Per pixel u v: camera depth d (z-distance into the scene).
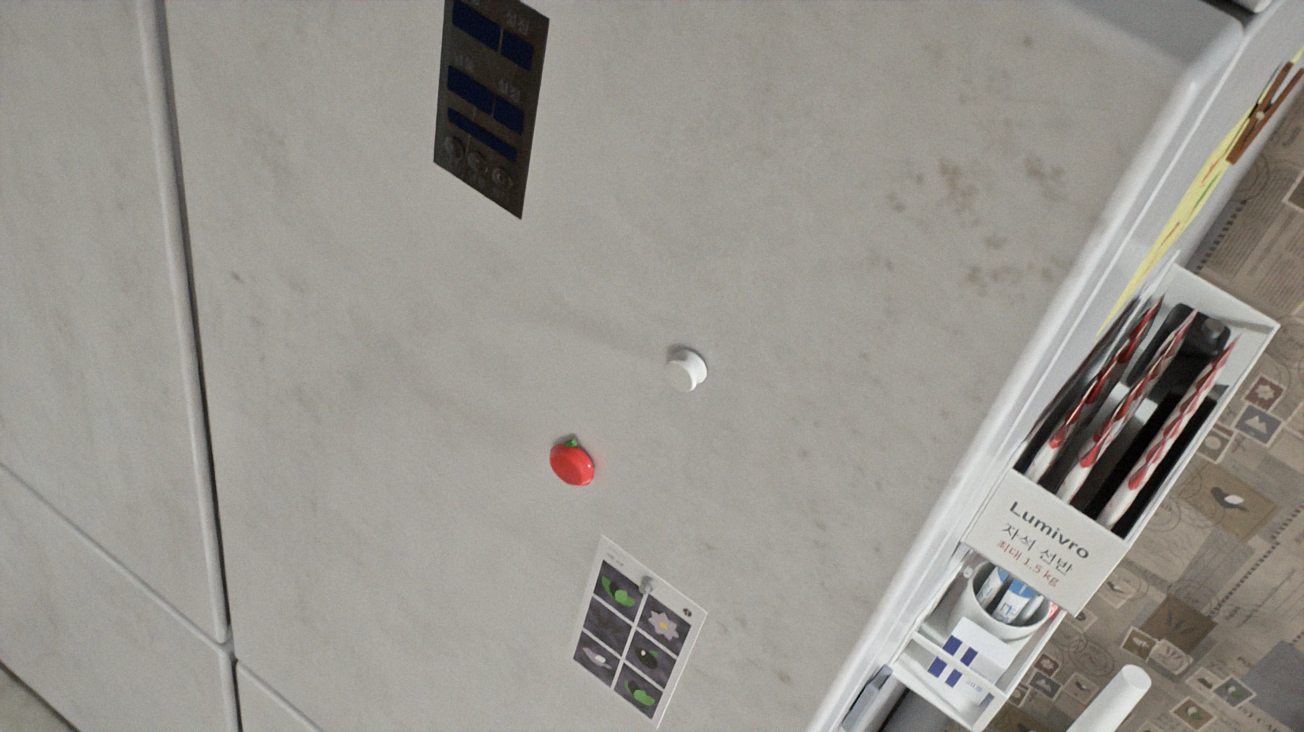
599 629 1.046
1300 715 1.589
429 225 0.881
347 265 0.966
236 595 1.466
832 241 0.687
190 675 1.723
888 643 0.998
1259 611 1.538
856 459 0.768
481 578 1.113
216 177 1.003
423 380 0.993
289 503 1.252
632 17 0.681
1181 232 0.957
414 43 0.790
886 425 0.738
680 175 0.724
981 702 1.146
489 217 0.840
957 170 0.619
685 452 0.857
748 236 0.719
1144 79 0.543
